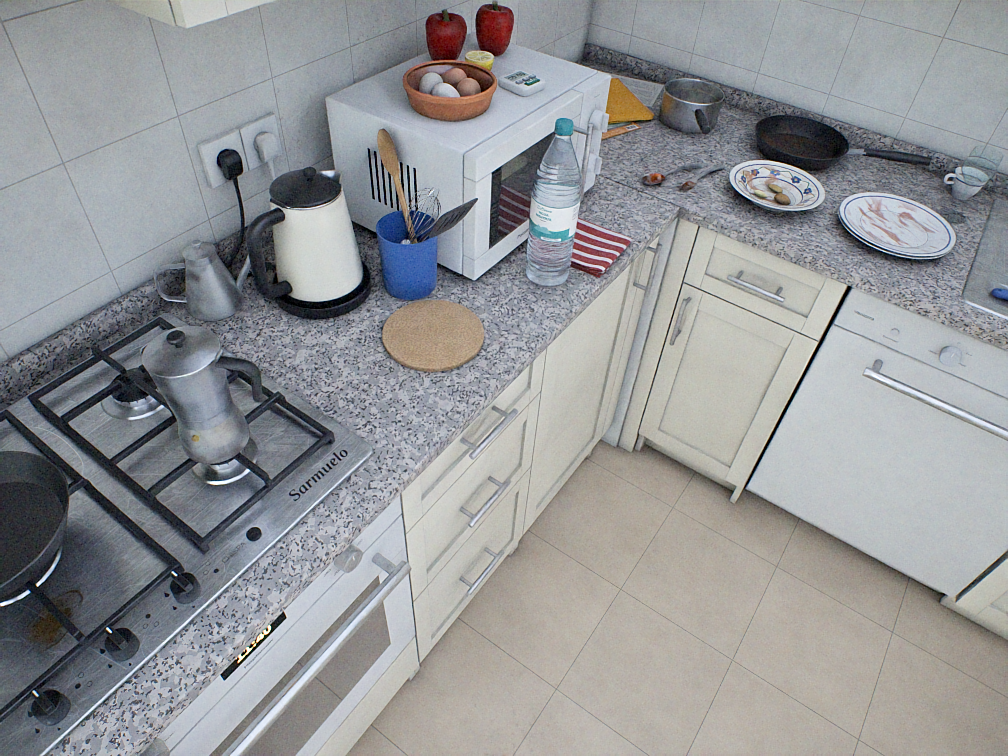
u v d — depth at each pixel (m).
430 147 1.166
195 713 0.867
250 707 0.986
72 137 0.987
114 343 1.149
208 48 1.100
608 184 1.604
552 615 1.800
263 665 0.961
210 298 1.184
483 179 1.164
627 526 2.002
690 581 1.888
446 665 1.695
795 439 1.778
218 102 1.160
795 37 1.766
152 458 0.990
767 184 1.630
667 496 2.082
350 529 0.934
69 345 1.115
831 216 1.559
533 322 1.250
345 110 1.237
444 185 1.200
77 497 0.937
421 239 1.181
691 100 1.895
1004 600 1.676
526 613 1.801
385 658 1.375
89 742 0.732
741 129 1.844
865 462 1.688
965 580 1.713
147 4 0.731
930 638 1.802
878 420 1.598
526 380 1.347
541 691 1.663
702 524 2.019
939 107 1.665
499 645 1.737
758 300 1.595
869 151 1.676
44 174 0.978
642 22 1.978
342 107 1.238
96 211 1.069
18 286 1.020
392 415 1.079
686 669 1.717
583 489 2.085
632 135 1.785
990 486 1.522
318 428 1.018
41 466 0.879
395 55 1.458
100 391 1.017
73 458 0.982
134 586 0.853
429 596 1.455
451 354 1.167
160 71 1.052
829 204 1.595
